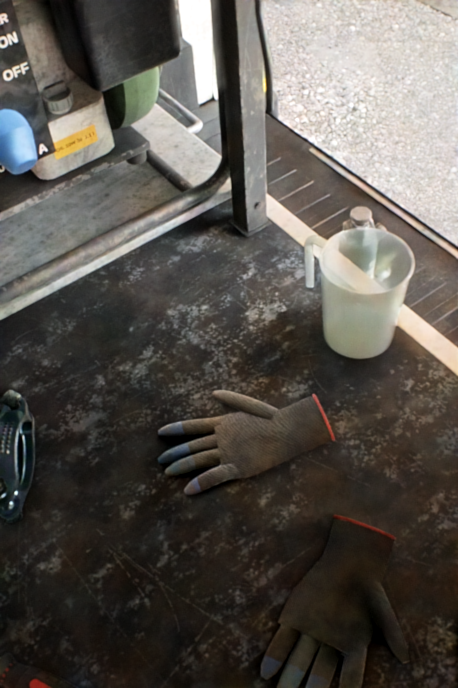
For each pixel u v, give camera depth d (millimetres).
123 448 916
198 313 1047
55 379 992
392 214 1363
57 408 962
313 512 844
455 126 2167
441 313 1204
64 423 946
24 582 817
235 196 1108
